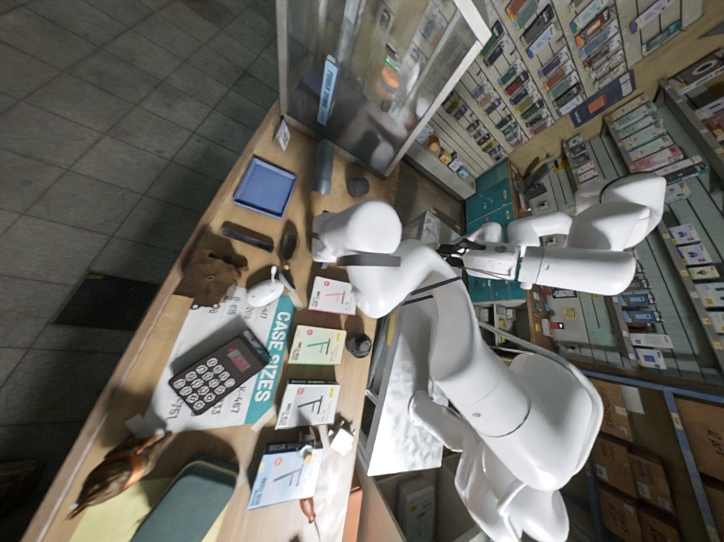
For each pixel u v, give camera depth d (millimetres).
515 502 193
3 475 538
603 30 1205
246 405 349
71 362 703
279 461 328
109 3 1001
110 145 894
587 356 1501
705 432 857
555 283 280
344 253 201
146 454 243
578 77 1468
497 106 1746
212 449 310
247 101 1342
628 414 1123
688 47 1224
